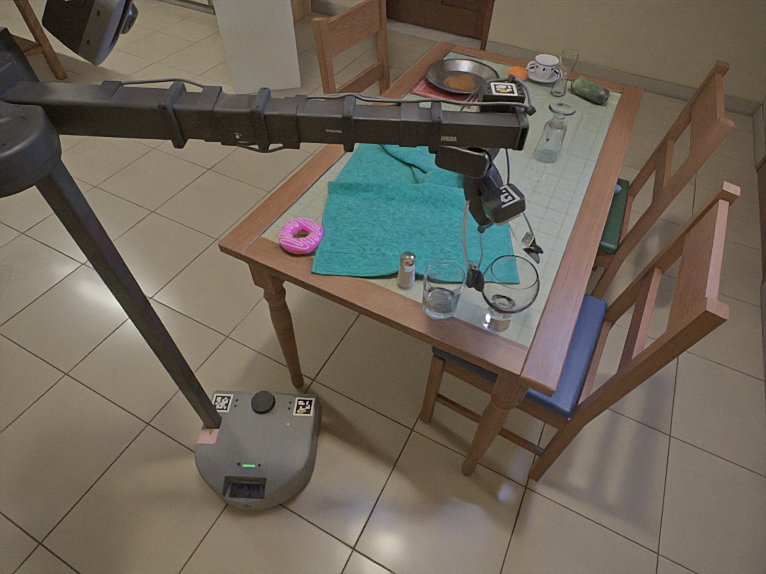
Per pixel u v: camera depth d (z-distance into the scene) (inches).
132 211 86.66
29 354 65.85
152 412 60.78
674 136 59.60
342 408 62.08
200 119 20.49
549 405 43.78
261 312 72.18
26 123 19.08
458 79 62.58
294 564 49.99
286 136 21.04
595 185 48.27
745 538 53.24
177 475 55.65
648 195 95.41
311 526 52.50
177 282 75.63
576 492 55.96
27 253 78.70
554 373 33.21
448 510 54.13
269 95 21.16
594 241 42.58
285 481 49.69
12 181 18.17
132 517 52.47
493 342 34.80
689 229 40.29
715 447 60.29
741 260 83.64
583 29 123.18
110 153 98.59
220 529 51.99
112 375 64.13
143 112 20.33
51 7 20.68
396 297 37.36
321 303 73.76
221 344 68.06
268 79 116.45
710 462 58.96
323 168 48.58
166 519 52.45
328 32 59.26
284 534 51.87
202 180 93.57
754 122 115.29
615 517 54.25
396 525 52.90
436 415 61.89
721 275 80.98
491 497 55.24
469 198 27.52
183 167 96.21
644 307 41.22
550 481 56.71
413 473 56.79
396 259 39.98
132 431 59.01
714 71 52.91
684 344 31.04
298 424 53.91
